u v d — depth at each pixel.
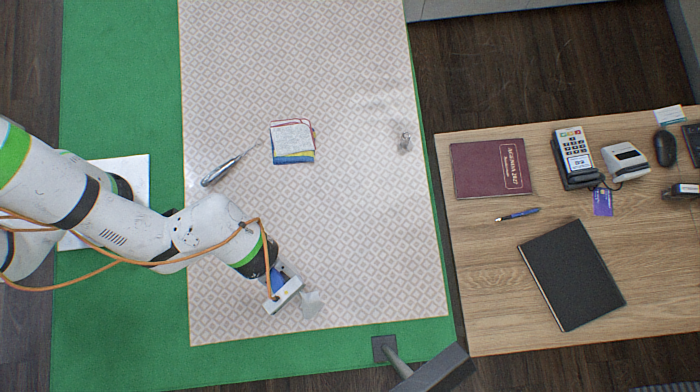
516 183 1.405
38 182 0.741
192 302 1.204
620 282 1.351
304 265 1.221
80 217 0.810
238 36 1.381
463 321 1.342
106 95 1.344
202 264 1.226
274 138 1.272
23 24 2.427
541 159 1.441
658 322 1.323
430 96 2.297
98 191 0.832
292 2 1.405
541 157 1.442
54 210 0.778
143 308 1.203
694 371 1.984
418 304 1.194
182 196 1.271
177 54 1.371
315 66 1.354
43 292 2.104
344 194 1.264
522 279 1.357
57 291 1.216
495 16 2.394
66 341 1.187
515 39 2.362
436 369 0.497
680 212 1.395
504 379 1.988
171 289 1.213
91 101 1.341
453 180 1.429
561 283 1.330
